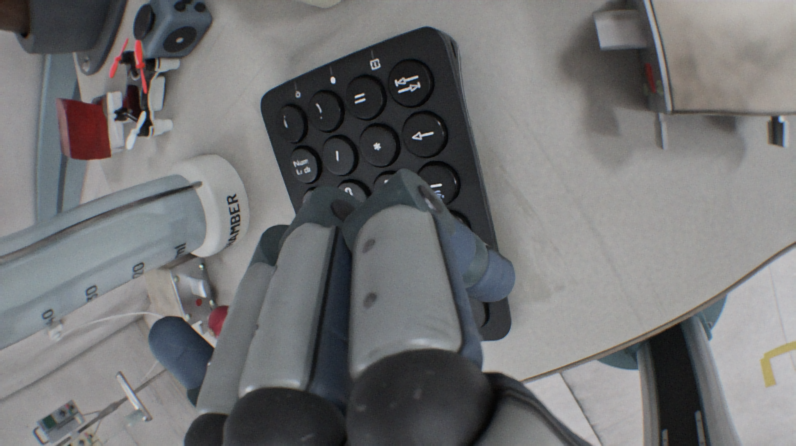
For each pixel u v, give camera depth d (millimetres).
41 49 188
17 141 391
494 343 162
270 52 163
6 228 509
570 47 112
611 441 1124
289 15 153
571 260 135
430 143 129
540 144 127
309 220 67
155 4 145
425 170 134
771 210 91
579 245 132
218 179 186
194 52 186
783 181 85
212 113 193
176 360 91
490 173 139
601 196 123
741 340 807
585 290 136
